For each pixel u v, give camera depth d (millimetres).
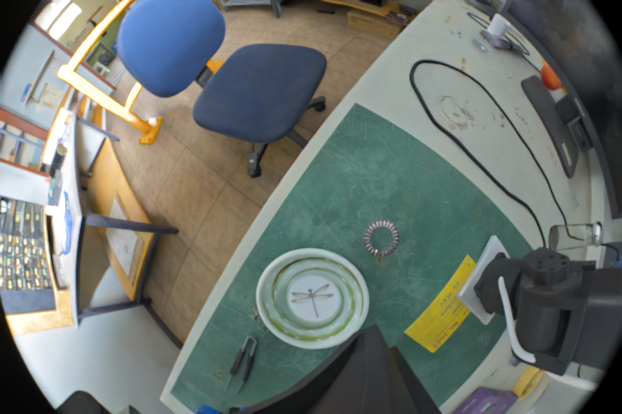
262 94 611
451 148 197
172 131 1185
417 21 243
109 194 973
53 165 332
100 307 499
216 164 1087
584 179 142
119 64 1904
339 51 1158
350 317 164
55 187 416
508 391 92
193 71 561
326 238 193
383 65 224
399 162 198
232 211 1029
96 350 287
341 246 190
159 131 1210
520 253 160
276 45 660
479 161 186
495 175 186
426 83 215
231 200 1040
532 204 170
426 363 154
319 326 169
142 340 650
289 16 1311
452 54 222
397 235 185
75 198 332
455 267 173
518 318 69
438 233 182
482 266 159
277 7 1189
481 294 144
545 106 175
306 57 628
